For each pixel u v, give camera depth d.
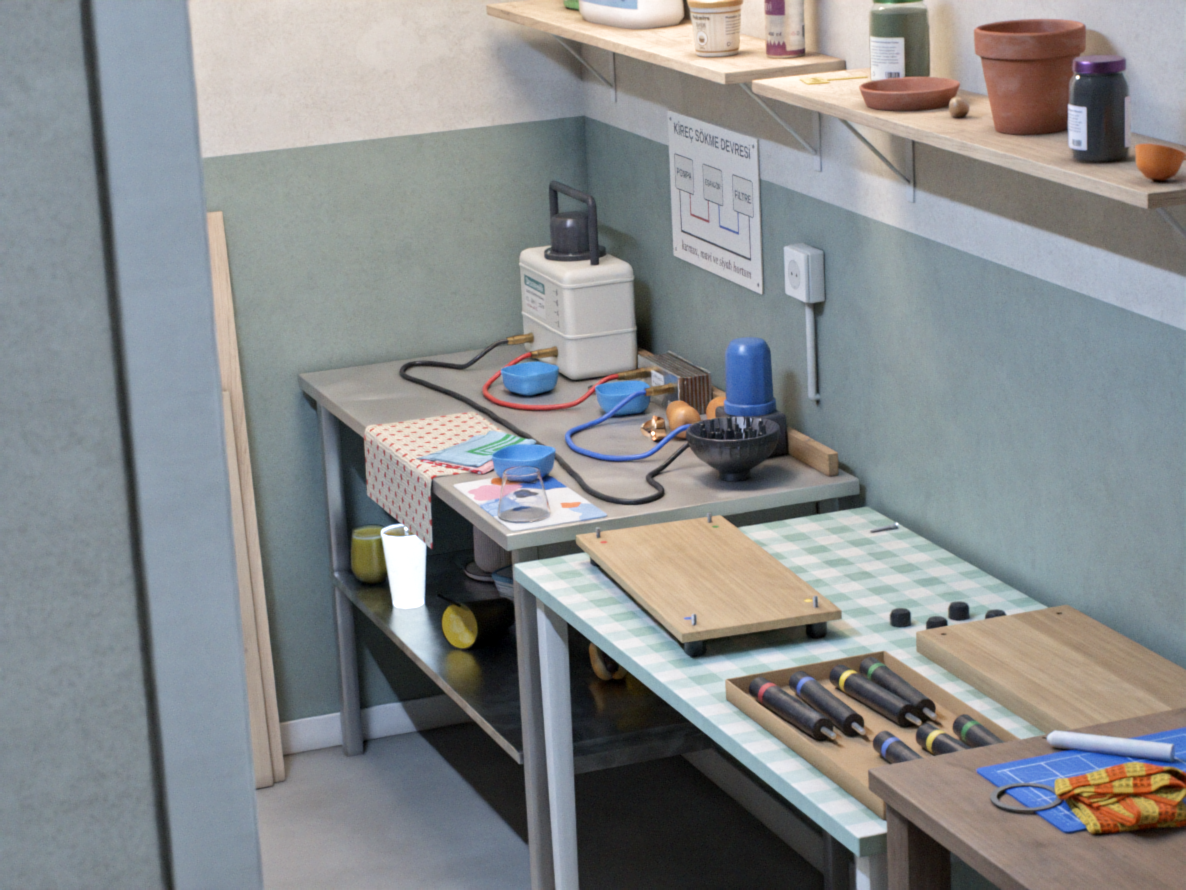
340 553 6.046
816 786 3.822
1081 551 4.377
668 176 5.715
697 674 4.257
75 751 1.723
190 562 1.707
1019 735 3.959
